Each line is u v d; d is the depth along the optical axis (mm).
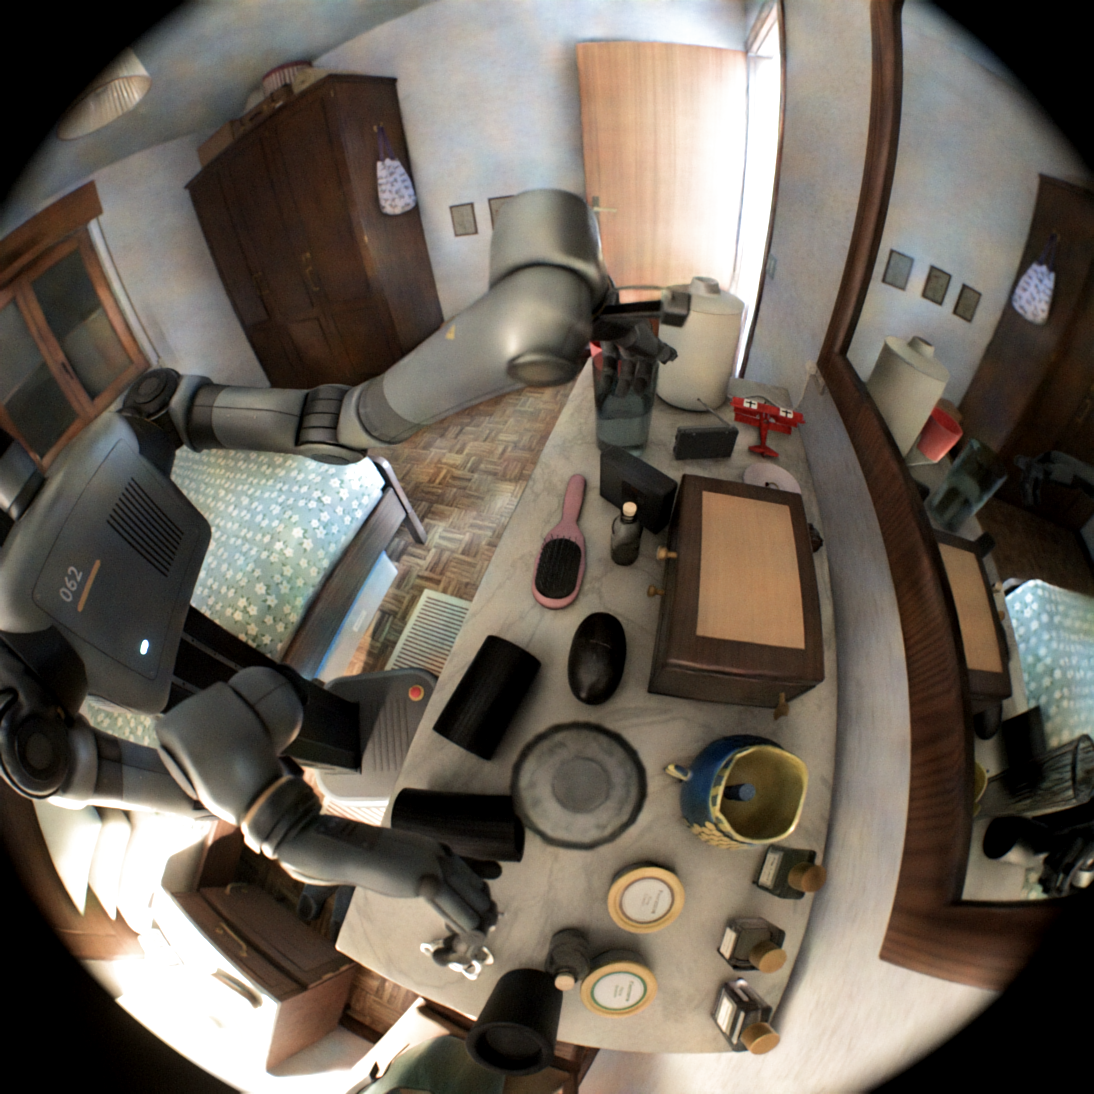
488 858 260
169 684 260
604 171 1447
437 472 1954
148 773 196
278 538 976
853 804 265
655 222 1619
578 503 566
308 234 1617
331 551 1119
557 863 292
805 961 169
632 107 1116
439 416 303
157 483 292
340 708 882
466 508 1778
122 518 233
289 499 1081
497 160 1602
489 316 195
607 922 245
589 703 377
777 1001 139
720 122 1062
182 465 1357
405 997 516
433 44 932
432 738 383
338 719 853
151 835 396
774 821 250
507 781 351
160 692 239
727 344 594
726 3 489
